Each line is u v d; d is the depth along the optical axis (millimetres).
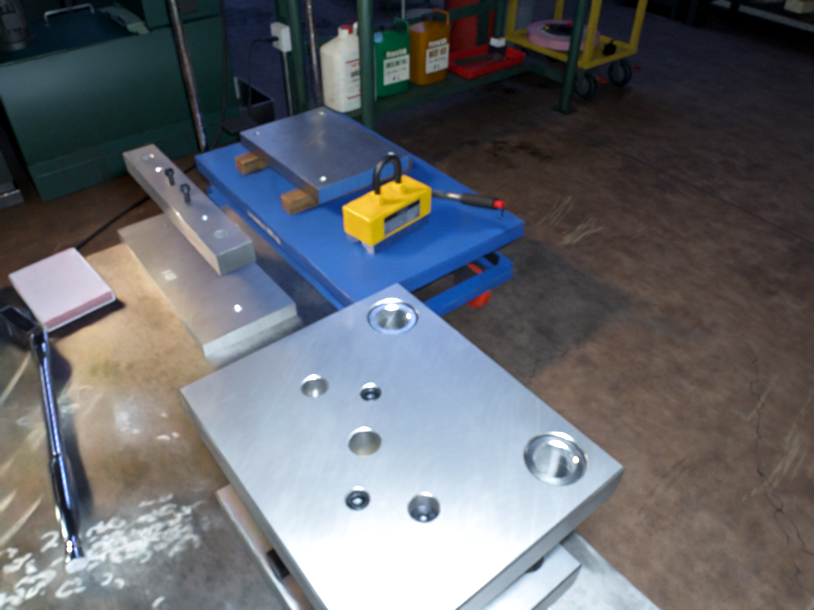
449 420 313
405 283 1332
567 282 1802
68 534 383
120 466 439
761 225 2047
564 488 283
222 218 514
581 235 1987
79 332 544
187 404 320
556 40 2810
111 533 399
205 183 2223
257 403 320
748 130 2617
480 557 258
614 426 1404
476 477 288
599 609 365
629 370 1537
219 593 370
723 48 3457
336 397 324
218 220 512
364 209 1360
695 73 3131
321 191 1463
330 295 1478
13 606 360
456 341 357
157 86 2166
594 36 2619
